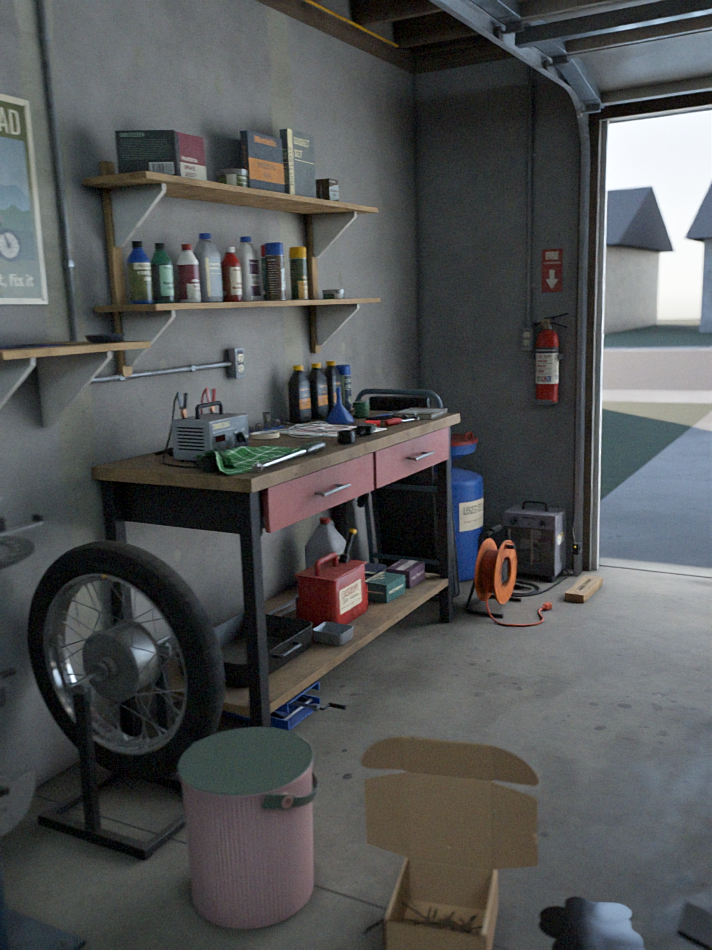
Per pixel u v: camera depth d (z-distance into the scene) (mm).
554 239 4340
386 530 4194
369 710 3093
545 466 4570
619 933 1992
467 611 4014
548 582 4405
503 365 4578
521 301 4473
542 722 2967
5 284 2458
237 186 2893
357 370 4214
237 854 2001
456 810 2041
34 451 2587
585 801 2503
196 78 3096
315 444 2881
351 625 3208
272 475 2577
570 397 4443
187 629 2257
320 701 3176
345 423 3552
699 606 4007
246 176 3088
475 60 4364
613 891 2130
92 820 2377
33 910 2137
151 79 2907
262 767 2069
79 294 2696
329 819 2454
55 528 2673
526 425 4578
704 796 2513
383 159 4301
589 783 2593
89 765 2347
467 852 2055
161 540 3087
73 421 2706
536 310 4445
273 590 3714
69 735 2544
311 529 3946
